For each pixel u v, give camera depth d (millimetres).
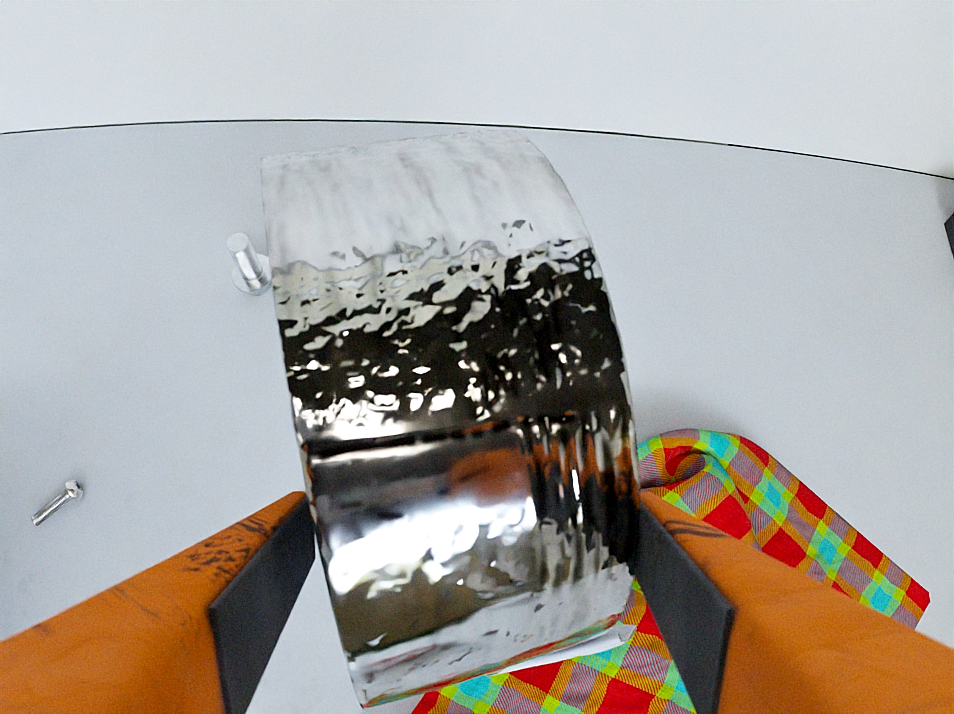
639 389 495
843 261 542
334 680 414
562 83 539
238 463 469
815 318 520
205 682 84
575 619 144
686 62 507
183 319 512
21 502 451
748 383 498
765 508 447
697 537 117
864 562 442
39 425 475
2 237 542
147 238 541
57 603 424
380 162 149
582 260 135
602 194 561
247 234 542
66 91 546
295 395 118
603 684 377
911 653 67
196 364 498
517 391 126
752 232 550
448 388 124
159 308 515
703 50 494
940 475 469
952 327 520
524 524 128
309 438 118
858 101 518
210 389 490
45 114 572
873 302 527
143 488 460
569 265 134
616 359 131
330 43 509
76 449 469
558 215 139
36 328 507
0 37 480
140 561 439
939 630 422
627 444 131
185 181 563
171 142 581
